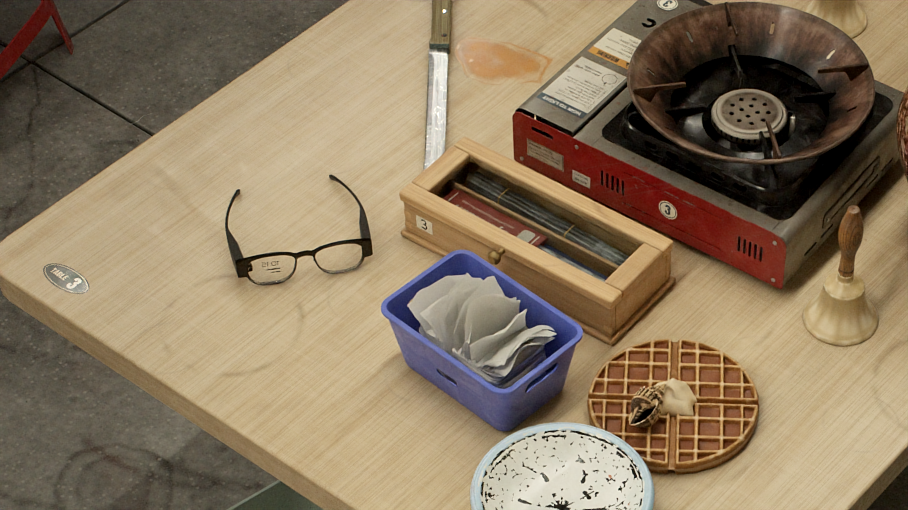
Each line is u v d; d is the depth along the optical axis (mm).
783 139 2497
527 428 2159
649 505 2103
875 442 2221
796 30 2442
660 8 2517
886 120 2414
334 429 2196
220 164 2443
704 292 2349
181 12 3790
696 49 2433
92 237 2358
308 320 2293
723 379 2245
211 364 2246
